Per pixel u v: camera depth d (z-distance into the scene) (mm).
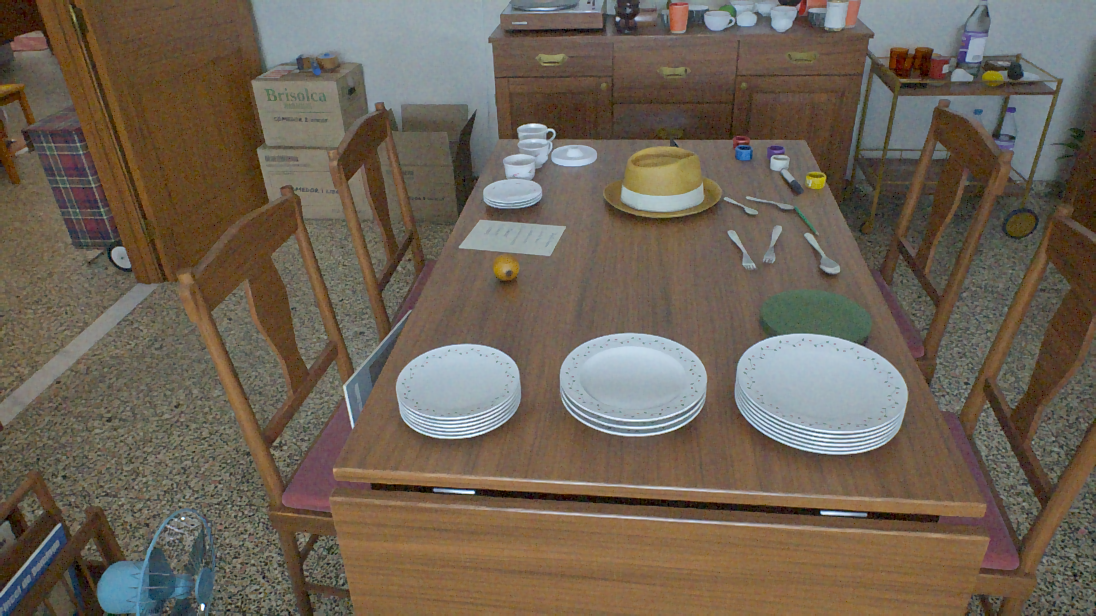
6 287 3251
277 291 1529
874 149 3572
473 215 1861
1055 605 1751
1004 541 1336
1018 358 2556
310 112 3473
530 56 3151
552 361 1329
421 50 3637
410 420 1168
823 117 3142
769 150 2090
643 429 1117
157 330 2911
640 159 1872
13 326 2975
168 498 2148
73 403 2540
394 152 2133
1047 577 1816
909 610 1083
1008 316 1483
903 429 1146
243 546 1990
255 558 1954
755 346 1242
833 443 1074
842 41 2983
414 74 3700
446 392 1194
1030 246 3220
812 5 3196
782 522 1039
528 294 1528
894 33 3359
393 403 1246
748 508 1097
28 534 1655
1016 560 1308
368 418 1215
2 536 1598
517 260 1565
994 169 1622
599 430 1170
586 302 1493
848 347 1233
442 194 3568
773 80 3089
